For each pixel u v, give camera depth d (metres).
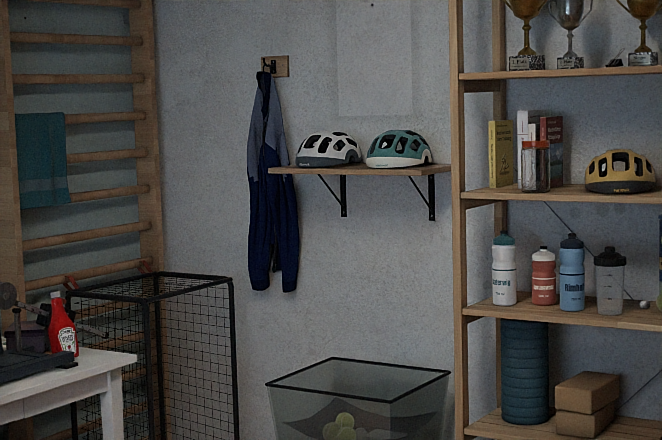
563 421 3.376
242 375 4.417
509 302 3.460
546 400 3.516
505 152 3.556
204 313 4.486
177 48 4.411
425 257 3.918
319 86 4.075
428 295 3.929
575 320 3.253
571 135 3.584
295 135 4.156
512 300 3.464
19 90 3.993
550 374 3.714
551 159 3.438
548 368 3.526
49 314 3.449
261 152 4.151
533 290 3.462
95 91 4.314
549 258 3.432
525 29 3.454
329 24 4.024
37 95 4.066
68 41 4.055
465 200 3.443
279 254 4.208
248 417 4.424
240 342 4.404
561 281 3.357
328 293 4.154
